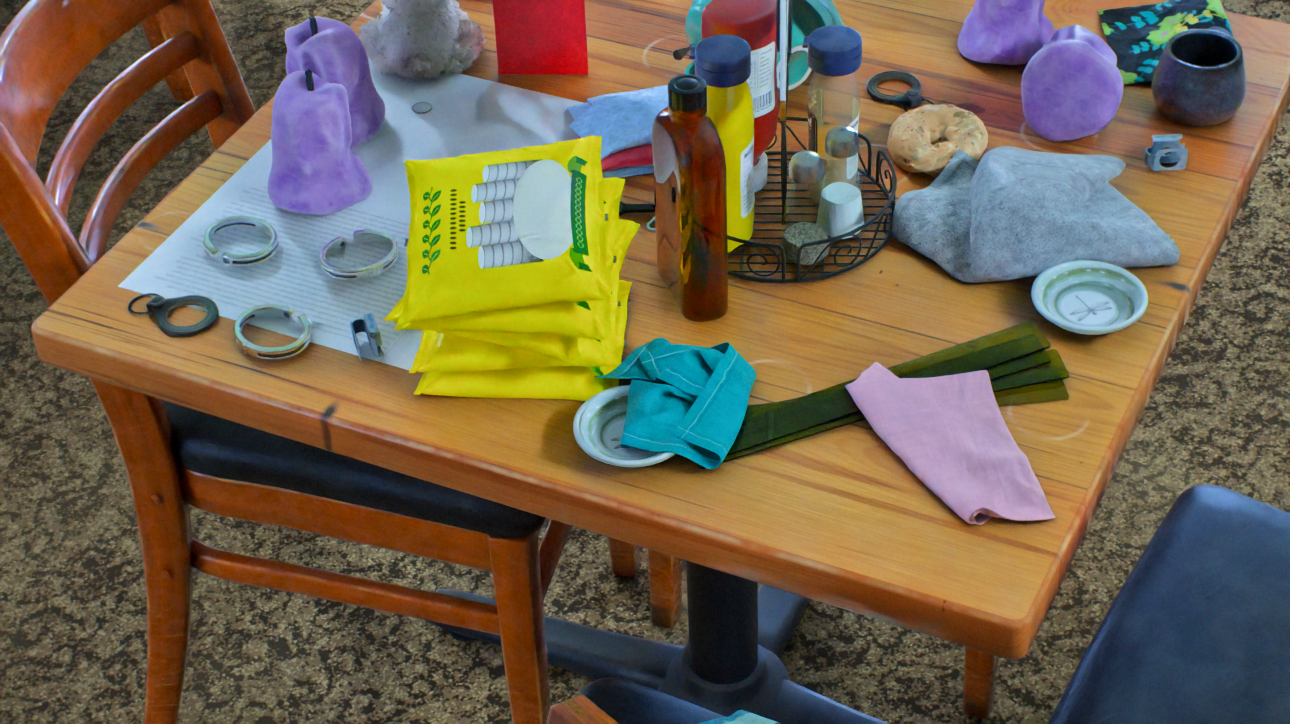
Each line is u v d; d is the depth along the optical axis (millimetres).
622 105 2211
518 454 1872
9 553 2900
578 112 2240
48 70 2277
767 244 2004
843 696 2669
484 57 2333
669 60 2316
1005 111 2225
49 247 2177
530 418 1906
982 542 1776
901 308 1999
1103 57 2133
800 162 1977
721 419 1855
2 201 2143
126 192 2377
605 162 2159
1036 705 2648
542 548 2435
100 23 2354
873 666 2703
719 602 2484
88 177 3527
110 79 3738
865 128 2211
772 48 2042
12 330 3246
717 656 2537
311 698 2696
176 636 2501
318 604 2812
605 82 2289
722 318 1997
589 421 1878
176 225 2131
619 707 2035
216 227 2109
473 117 2249
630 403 1864
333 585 2410
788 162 2173
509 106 2262
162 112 3658
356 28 2384
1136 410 1906
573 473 1852
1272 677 2031
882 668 2700
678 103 1888
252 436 2336
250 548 2892
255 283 2058
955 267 2022
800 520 1802
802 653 2722
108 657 2757
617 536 1844
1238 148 2164
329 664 2736
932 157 2133
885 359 1947
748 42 2021
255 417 1956
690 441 1838
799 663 2710
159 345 1996
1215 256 2088
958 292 2013
